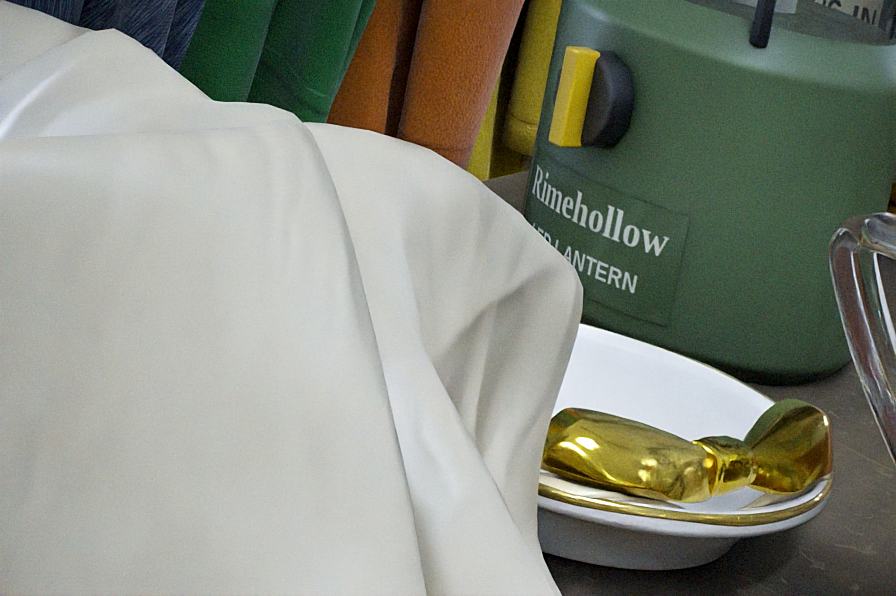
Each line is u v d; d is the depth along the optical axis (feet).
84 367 0.939
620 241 2.168
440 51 3.306
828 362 2.231
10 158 0.918
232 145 0.970
